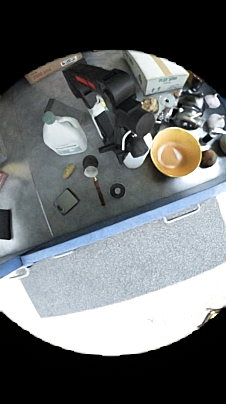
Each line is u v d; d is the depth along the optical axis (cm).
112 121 76.3
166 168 71.6
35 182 79.9
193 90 70.9
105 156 76.4
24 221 80.3
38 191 79.6
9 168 81.7
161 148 71.9
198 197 41.4
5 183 81.8
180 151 71.2
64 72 36.2
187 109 61.0
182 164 70.6
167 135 67.7
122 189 63.6
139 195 74.6
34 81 79.3
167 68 61.2
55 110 70.6
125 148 43.4
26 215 80.2
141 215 42.9
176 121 66.9
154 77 61.8
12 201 81.2
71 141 62.6
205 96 67.5
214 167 71.1
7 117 82.8
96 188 72.0
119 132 37.9
